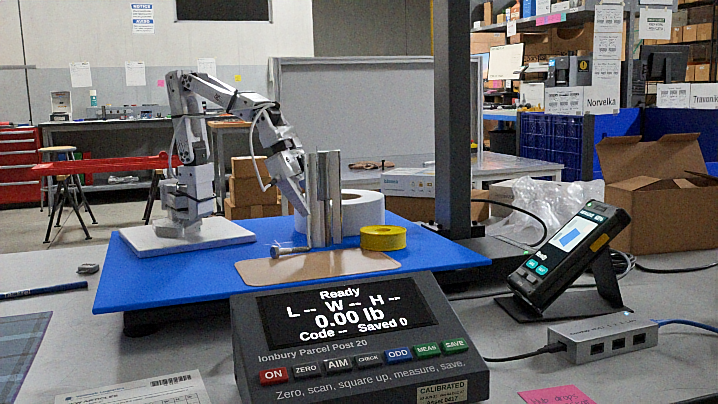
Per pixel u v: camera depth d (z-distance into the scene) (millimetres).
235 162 3782
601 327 688
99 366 683
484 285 928
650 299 848
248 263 864
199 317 780
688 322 733
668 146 1168
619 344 680
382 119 3862
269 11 7817
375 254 894
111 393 619
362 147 3849
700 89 5282
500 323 778
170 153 950
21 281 1010
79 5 7060
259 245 969
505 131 5983
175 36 7438
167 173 7643
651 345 695
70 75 7138
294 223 1125
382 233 919
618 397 585
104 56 7223
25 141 6517
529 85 5664
